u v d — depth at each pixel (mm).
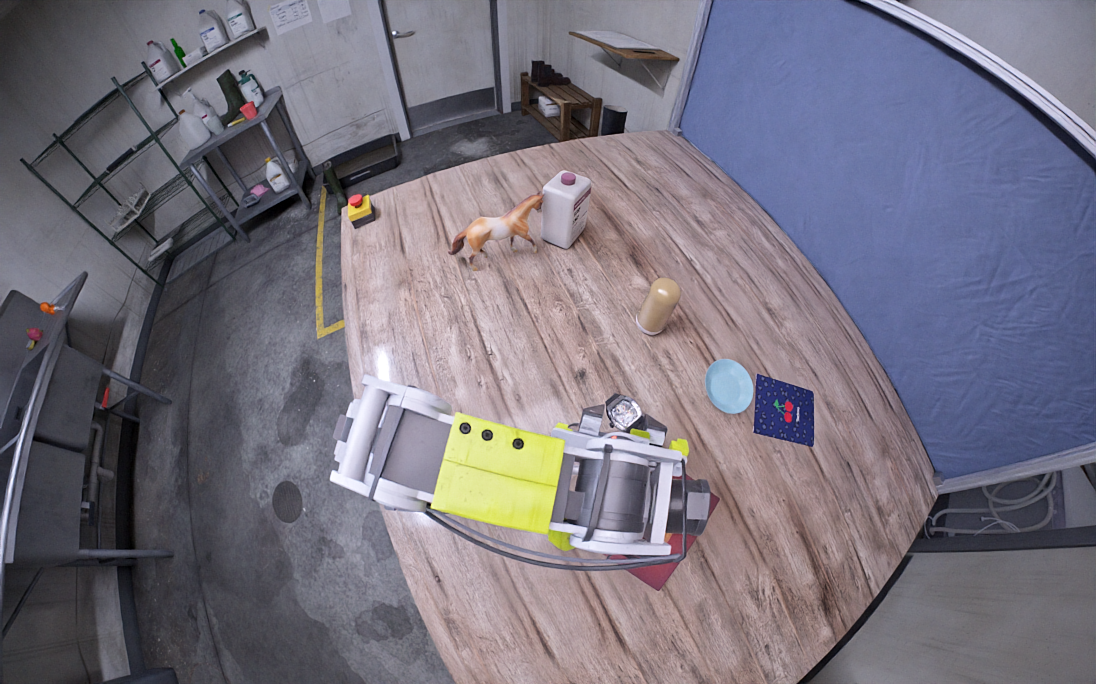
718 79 821
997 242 273
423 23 1746
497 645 392
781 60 582
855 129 503
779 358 660
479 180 917
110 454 877
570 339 671
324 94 1781
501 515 188
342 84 1797
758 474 538
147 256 1542
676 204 892
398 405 200
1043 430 207
